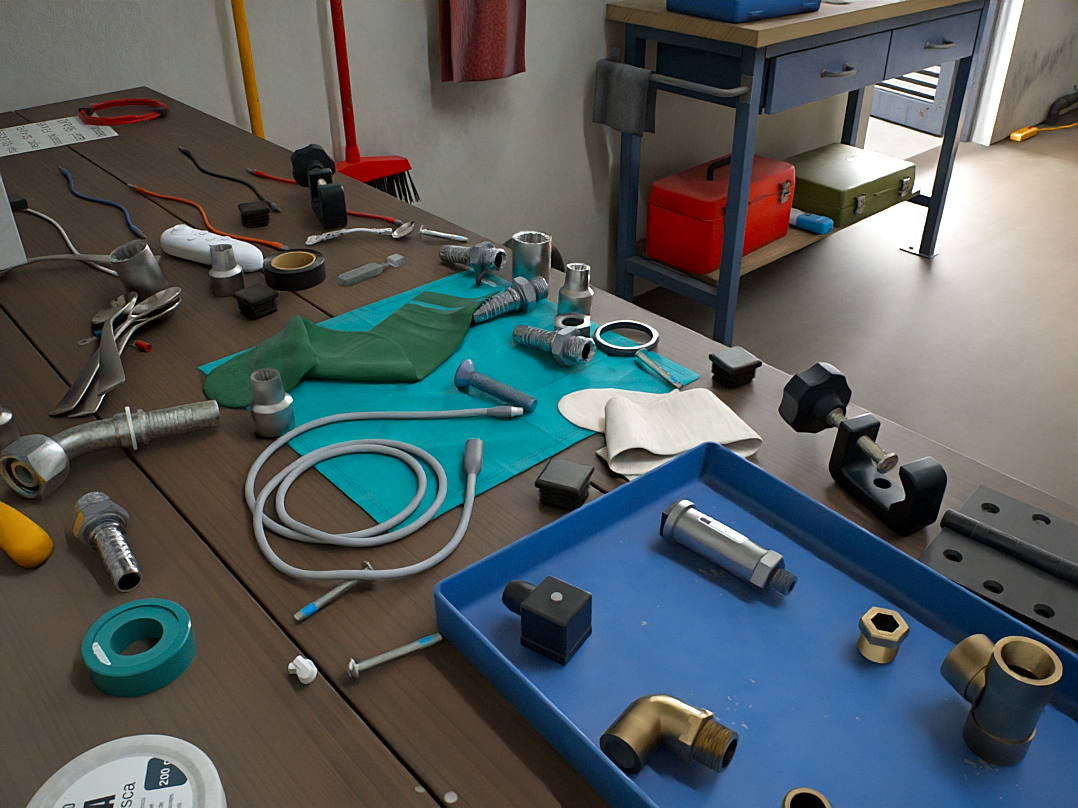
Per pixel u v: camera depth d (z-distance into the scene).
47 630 0.504
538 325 0.801
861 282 2.862
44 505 0.597
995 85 3.943
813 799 0.374
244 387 0.714
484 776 0.427
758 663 0.480
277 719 0.454
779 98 2.119
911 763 0.427
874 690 0.464
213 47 1.647
